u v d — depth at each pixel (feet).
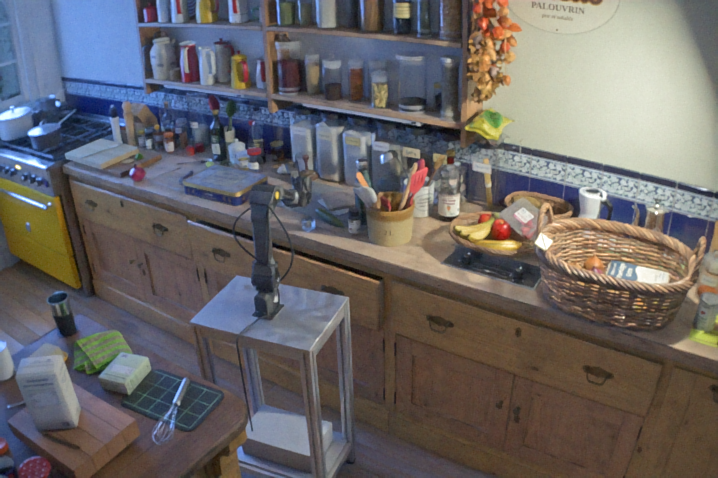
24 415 5.200
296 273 8.604
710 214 7.232
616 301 6.170
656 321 6.208
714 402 6.045
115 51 12.275
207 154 11.184
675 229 7.593
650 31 6.758
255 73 10.454
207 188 9.366
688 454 6.494
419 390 8.564
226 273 9.481
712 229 7.291
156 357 6.346
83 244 12.128
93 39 12.531
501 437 8.048
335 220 8.539
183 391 5.776
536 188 8.514
